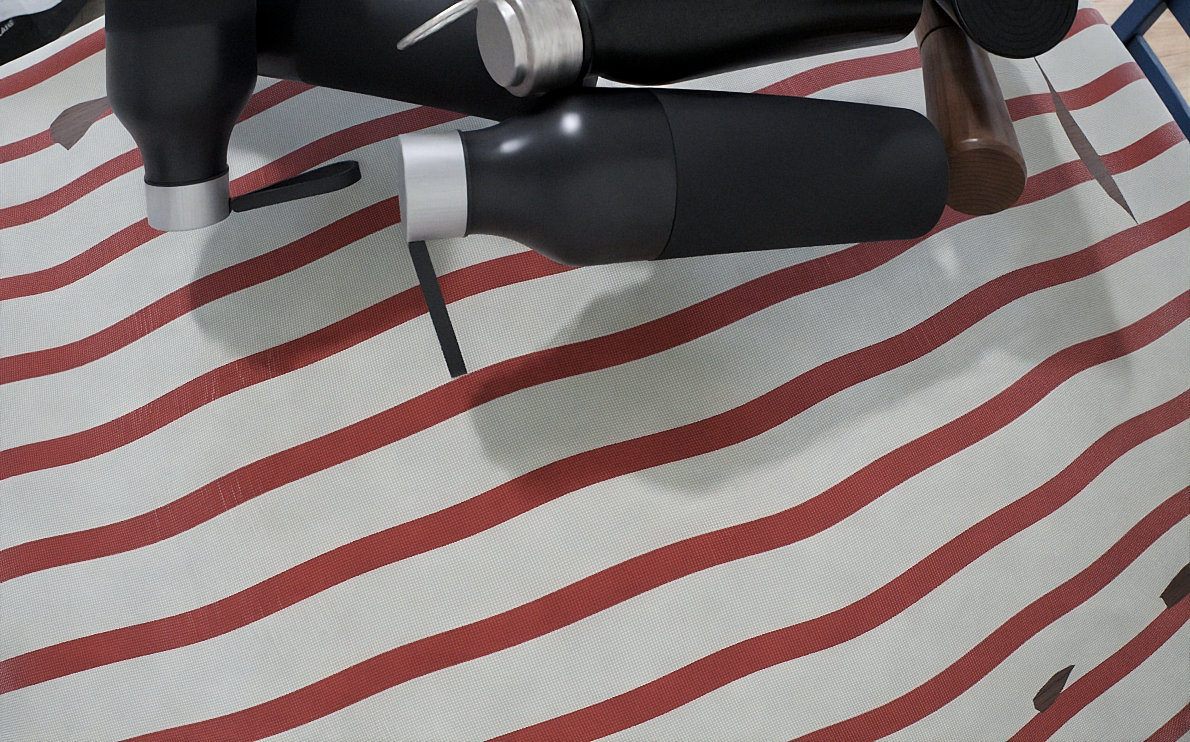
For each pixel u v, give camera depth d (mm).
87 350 445
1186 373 436
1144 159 476
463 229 350
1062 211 470
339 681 393
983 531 410
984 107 378
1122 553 403
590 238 345
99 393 438
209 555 411
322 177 440
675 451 426
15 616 382
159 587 406
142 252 463
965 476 420
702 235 359
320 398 435
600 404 433
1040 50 330
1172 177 466
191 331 447
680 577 407
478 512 418
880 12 380
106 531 414
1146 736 357
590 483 421
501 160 337
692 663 394
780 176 350
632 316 447
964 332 444
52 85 501
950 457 423
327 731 385
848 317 447
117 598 402
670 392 435
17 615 382
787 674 392
